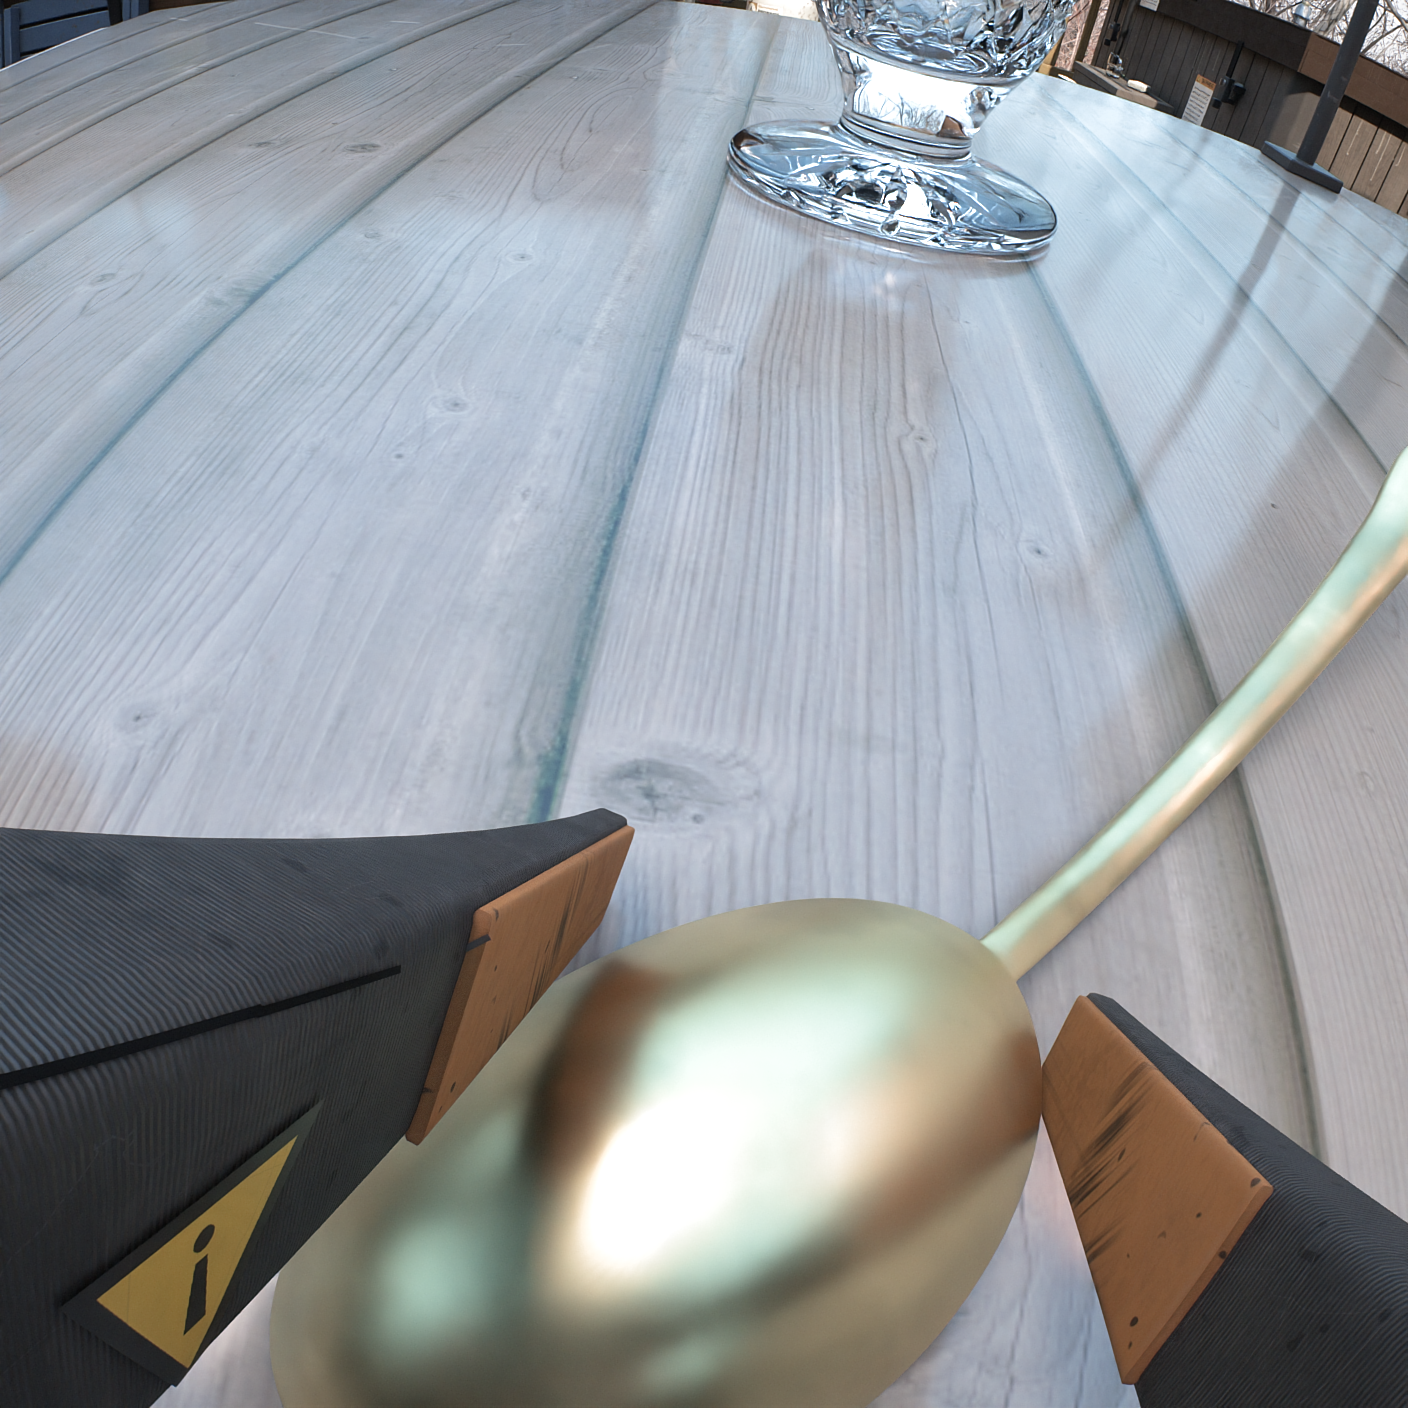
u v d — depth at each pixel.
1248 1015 0.092
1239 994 0.094
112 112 0.304
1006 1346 0.067
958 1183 0.062
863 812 0.107
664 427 0.156
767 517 0.142
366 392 0.155
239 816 0.095
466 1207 0.057
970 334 0.201
